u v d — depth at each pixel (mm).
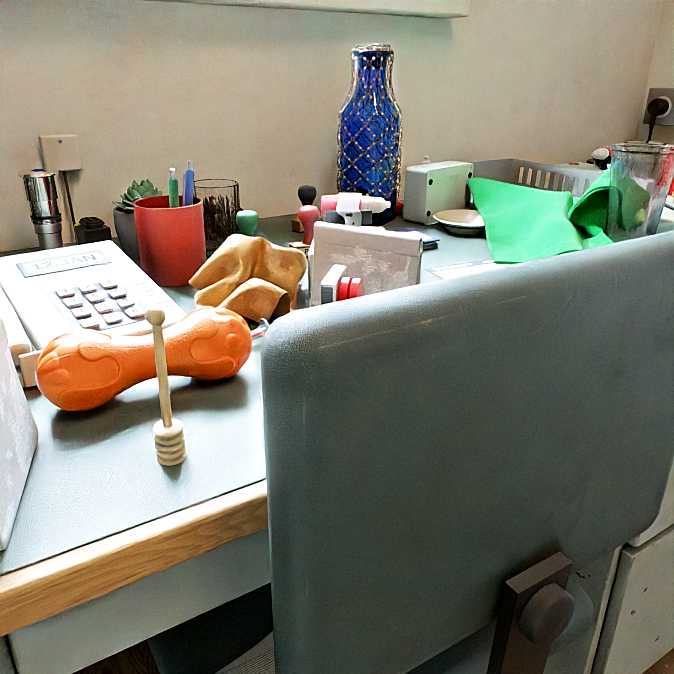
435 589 397
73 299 582
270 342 291
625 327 410
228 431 456
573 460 434
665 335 442
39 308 571
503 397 365
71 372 446
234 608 654
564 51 1368
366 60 937
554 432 408
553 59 1358
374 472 328
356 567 347
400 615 386
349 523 331
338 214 772
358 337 294
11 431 385
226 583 425
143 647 1140
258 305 629
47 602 332
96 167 925
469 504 385
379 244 617
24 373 501
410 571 376
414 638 404
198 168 1010
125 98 914
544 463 415
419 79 1185
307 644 353
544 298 357
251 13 972
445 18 1170
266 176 1081
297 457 303
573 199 989
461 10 1118
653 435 486
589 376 407
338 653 366
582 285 373
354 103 962
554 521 449
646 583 861
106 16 865
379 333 300
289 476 308
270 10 986
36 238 913
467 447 363
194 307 686
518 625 440
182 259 736
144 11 889
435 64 1193
